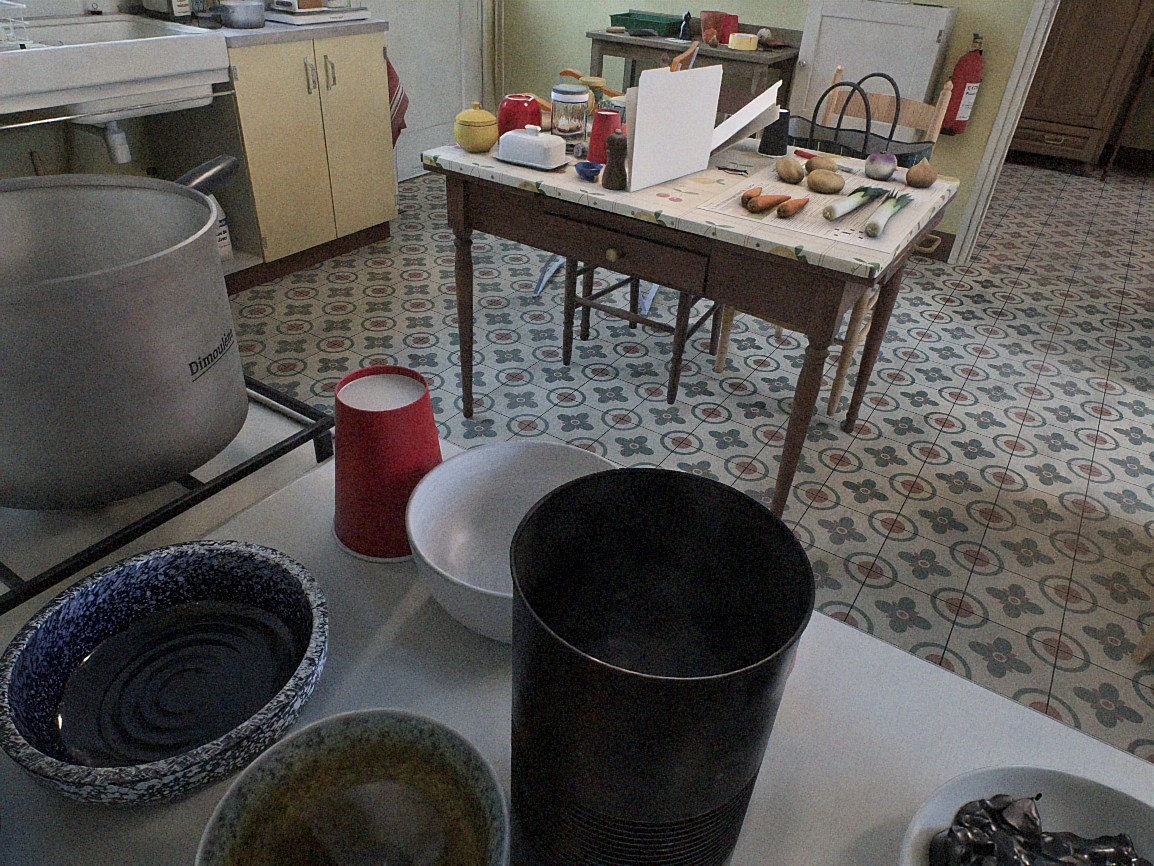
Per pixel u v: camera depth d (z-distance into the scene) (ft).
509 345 8.801
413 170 13.705
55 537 1.916
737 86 12.228
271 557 1.520
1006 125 10.498
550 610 1.063
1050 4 9.687
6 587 1.774
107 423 1.719
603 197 5.443
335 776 1.207
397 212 11.079
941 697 1.531
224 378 1.957
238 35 8.211
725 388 8.247
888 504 6.740
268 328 8.847
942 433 7.729
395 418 1.609
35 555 1.862
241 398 2.076
